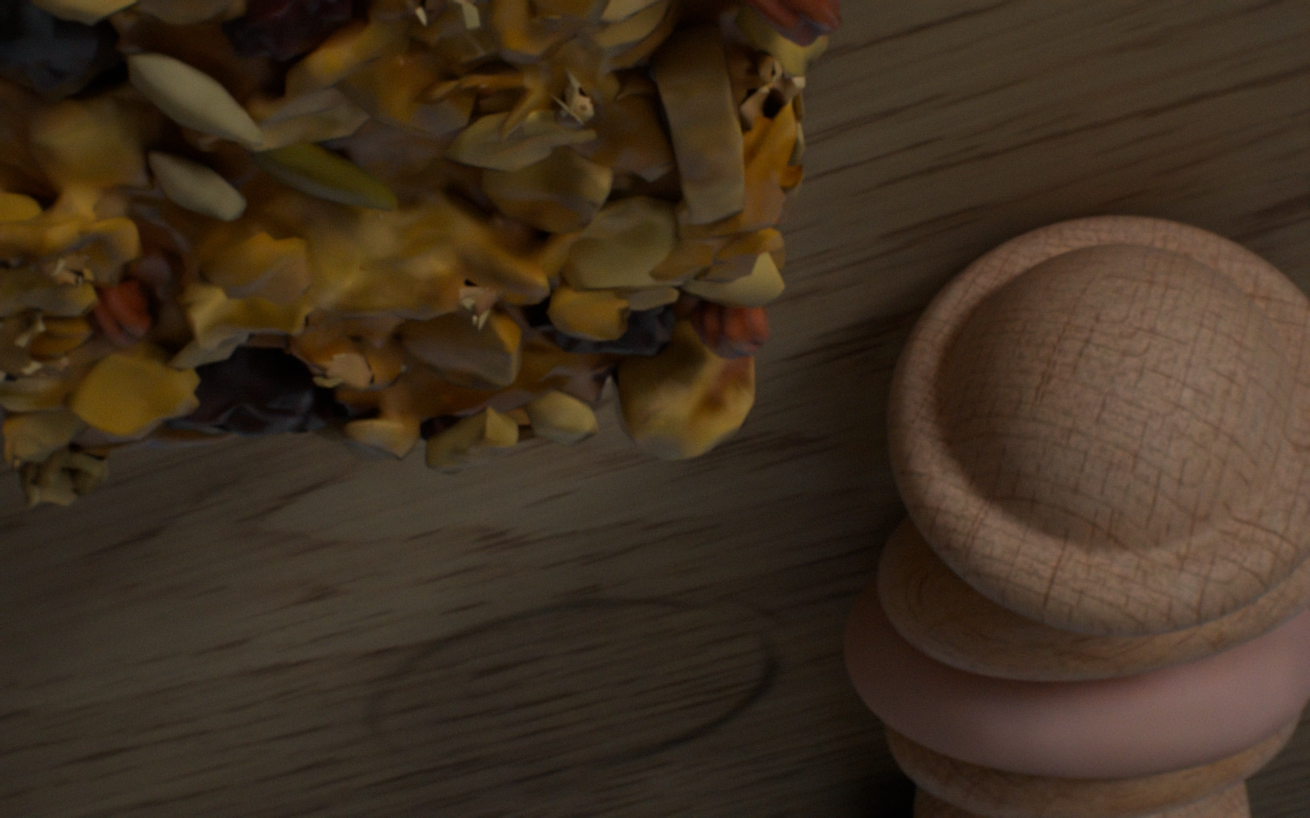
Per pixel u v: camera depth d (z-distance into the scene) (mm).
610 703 343
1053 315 237
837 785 383
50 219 169
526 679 332
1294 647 282
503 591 309
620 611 319
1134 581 236
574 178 173
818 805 389
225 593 298
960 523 241
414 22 159
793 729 362
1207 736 273
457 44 159
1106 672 258
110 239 170
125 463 269
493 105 167
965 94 237
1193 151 251
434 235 180
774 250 185
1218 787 296
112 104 164
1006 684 274
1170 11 231
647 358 202
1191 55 237
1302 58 241
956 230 257
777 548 311
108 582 291
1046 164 249
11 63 158
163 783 342
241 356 191
